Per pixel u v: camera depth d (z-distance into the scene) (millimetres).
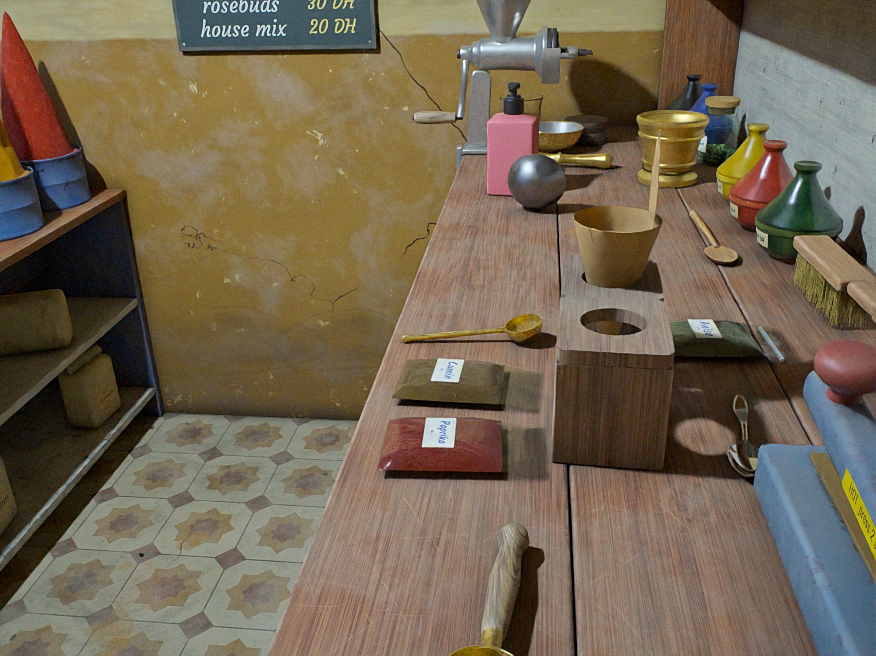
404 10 1864
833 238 1046
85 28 1966
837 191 1174
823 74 1246
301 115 1995
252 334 2272
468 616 522
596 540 585
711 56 1808
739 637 501
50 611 1695
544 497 633
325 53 1925
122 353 2320
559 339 645
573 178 1493
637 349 626
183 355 2328
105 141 2082
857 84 1111
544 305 970
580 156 1547
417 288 1028
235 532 1912
